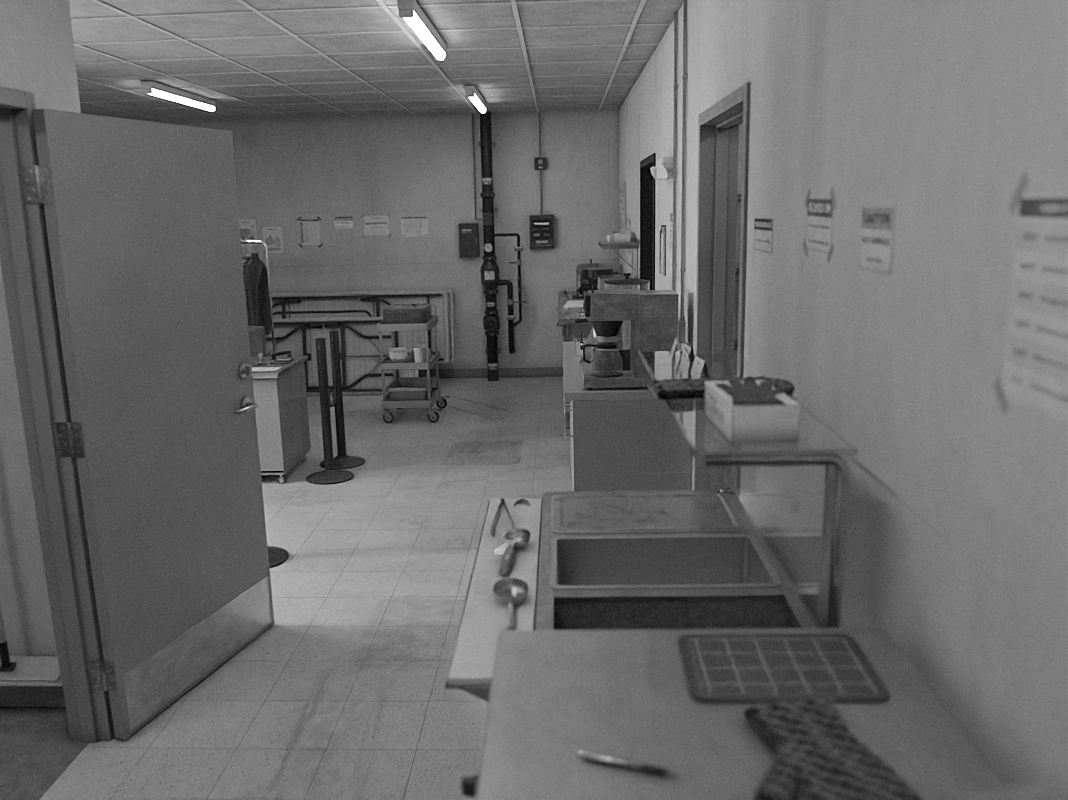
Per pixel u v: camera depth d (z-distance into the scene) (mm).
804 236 2248
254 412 3724
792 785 1117
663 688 1395
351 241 9400
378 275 9466
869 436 1792
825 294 2077
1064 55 1069
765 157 2656
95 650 3001
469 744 3020
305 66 5902
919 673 1549
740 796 1133
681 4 4335
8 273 2740
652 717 1316
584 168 9172
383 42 5141
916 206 1534
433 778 2841
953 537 1407
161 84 6431
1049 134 1108
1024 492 1186
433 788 2791
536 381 9373
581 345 4629
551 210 9270
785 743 1203
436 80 6697
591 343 4625
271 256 9458
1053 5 1090
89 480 2864
